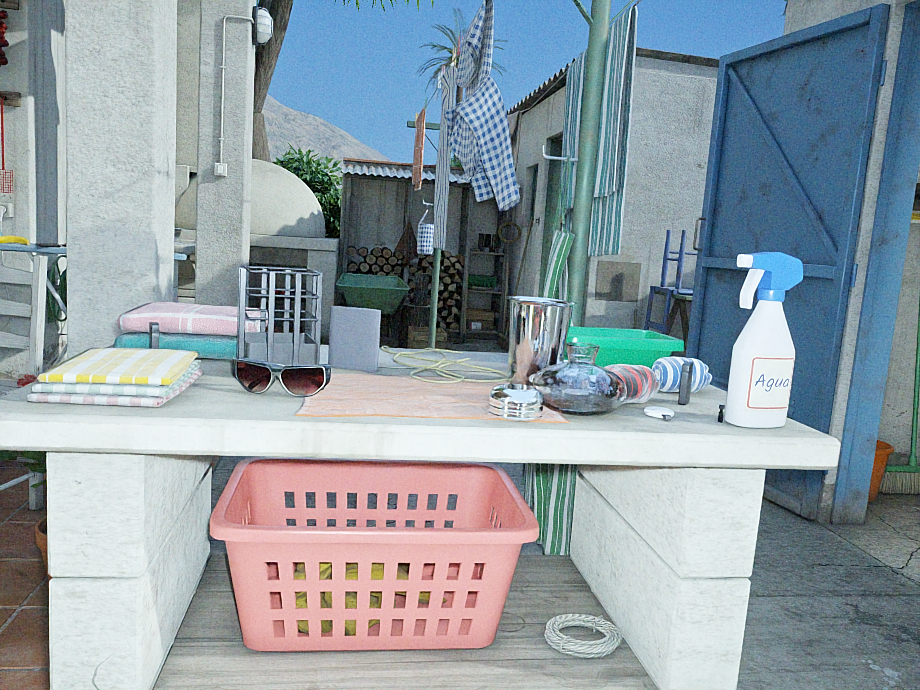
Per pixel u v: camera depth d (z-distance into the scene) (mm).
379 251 7627
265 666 1115
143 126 2098
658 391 1273
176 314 1250
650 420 1049
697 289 3737
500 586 1168
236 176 3858
